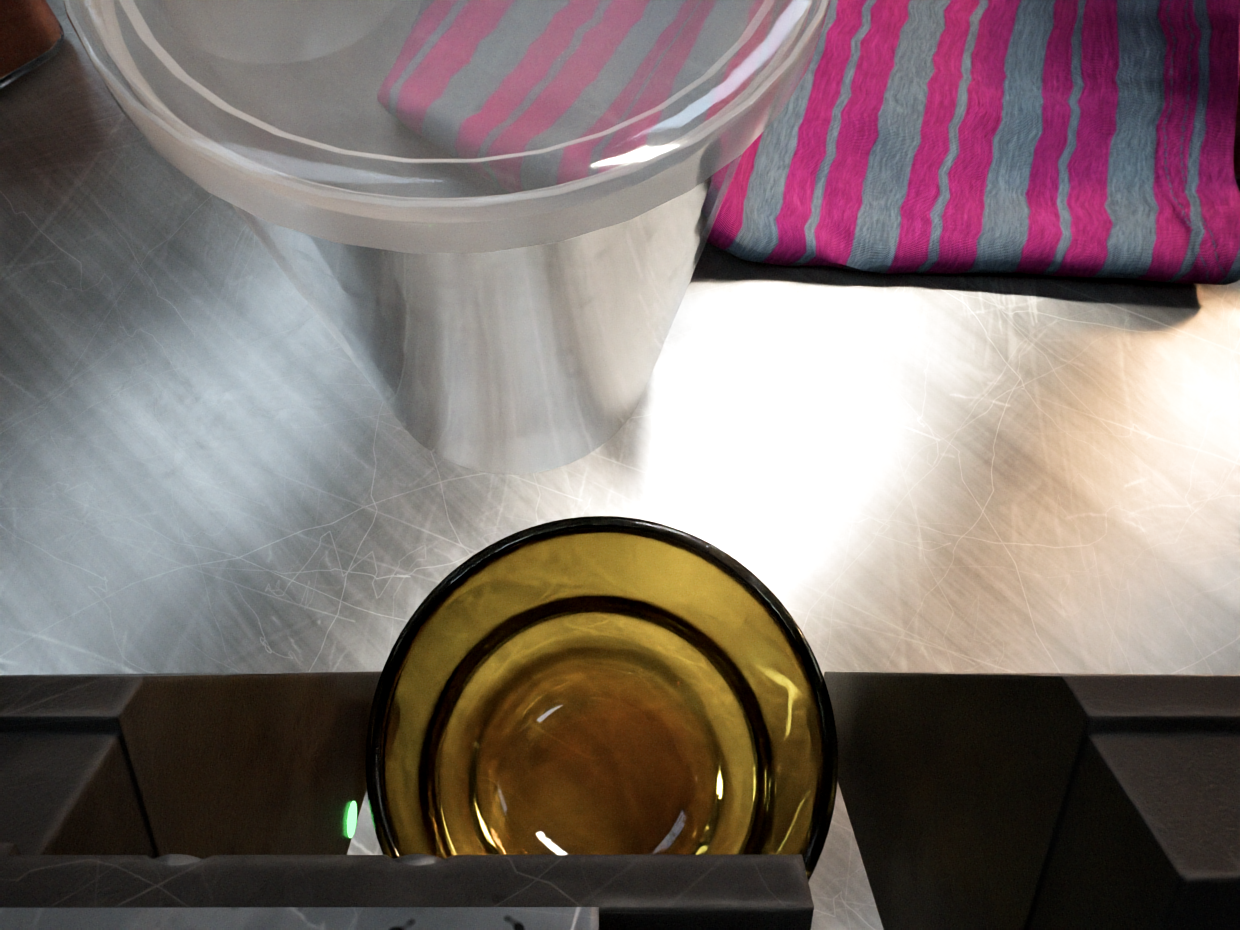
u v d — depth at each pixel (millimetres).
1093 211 285
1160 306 287
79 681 80
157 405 266
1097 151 299
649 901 59
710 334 279
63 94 309
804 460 264
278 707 114
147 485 256
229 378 269
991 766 95
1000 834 93
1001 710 93
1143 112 298
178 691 87
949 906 107
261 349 273
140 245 287
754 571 251
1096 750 76
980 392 274
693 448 264
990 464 265
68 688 79
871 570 251
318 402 267
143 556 248
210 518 253
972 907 100
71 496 254
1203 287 290
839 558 253
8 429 262
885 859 131
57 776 73
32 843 67
